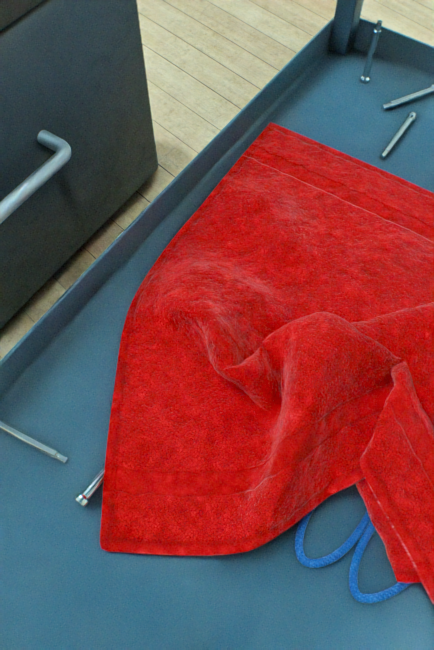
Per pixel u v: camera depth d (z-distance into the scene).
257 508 0.387
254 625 0.372
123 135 0.653
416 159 0.579
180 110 0.851
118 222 0.745
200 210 0.540
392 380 0.435
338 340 0.420
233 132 0.568
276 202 0.534
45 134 0.531
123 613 0.375
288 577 0.387
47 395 0.452
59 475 0.421
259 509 0.385
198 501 0.405
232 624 0.372
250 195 0.536
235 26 0.956
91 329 0.482
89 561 0.391
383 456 0.396
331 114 0.612
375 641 0.367
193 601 0.379
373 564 0.391
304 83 0.637
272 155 0.575
